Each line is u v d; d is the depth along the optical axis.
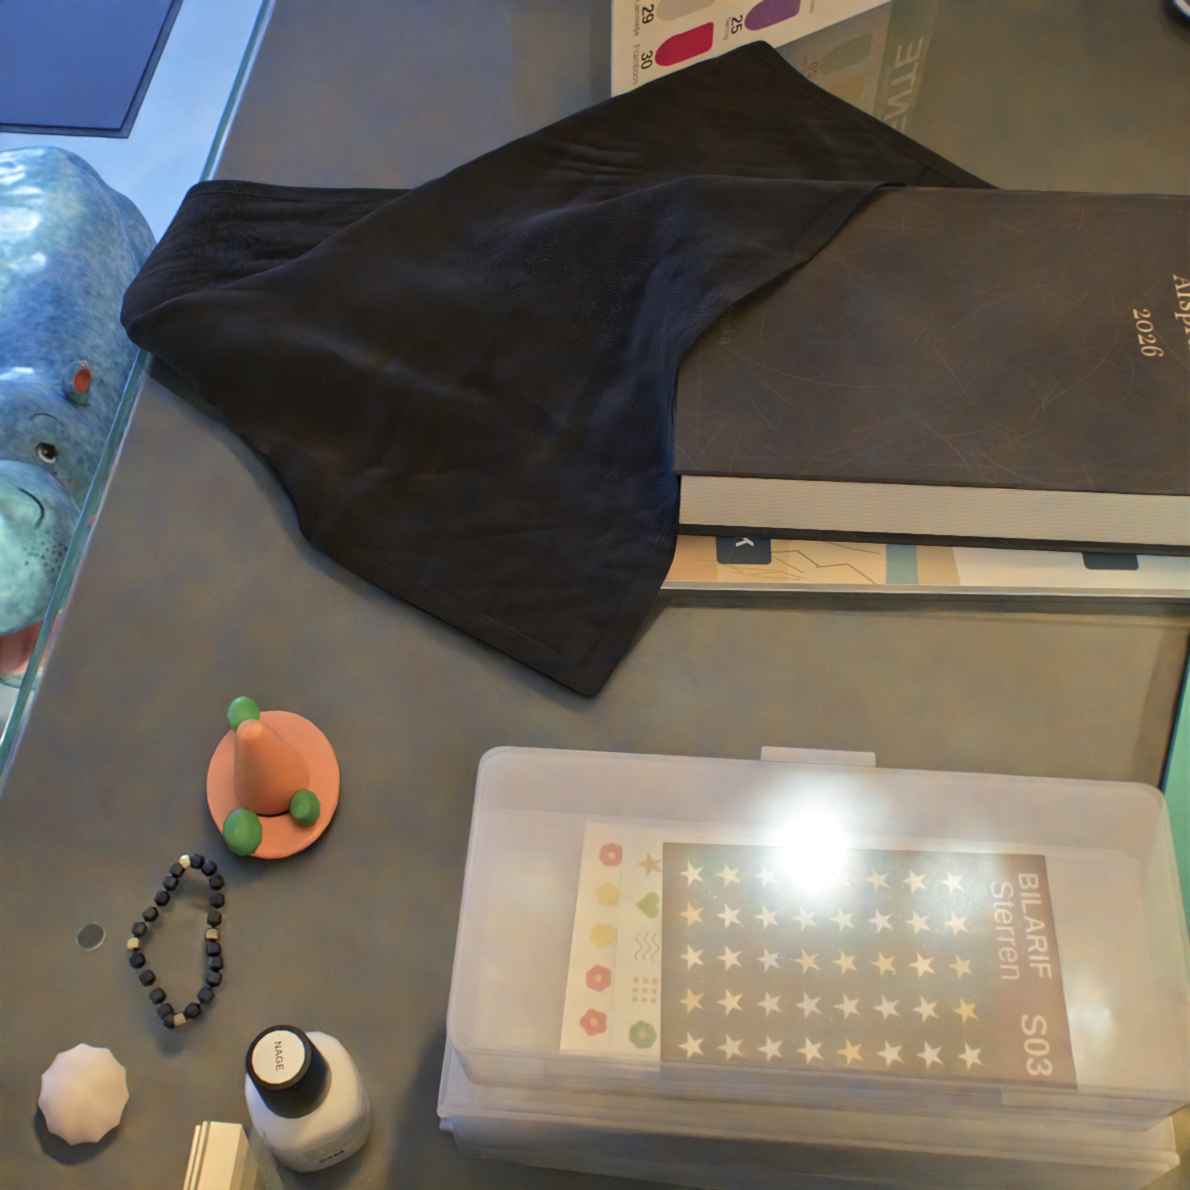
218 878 0.490
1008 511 0.546
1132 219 0.602
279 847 0.497
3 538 1.308
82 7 2.385
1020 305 0.576
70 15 2.374
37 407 1.448
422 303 0.634
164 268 0.656
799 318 0.573
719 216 0.604
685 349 0.553
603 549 0.563
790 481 0.538
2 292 1.592
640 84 0.711
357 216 0.675
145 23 2.360
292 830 0.500
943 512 0.549
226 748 0.518
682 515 0.561
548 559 0.565
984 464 0.532
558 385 0.616
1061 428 0.541
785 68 0.725
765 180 0.613
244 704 0.515
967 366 0.558
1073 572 0.554
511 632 0.547
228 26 2.362
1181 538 0.553
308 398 0.601
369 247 0.651
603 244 0.628
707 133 0.703
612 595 0.551
